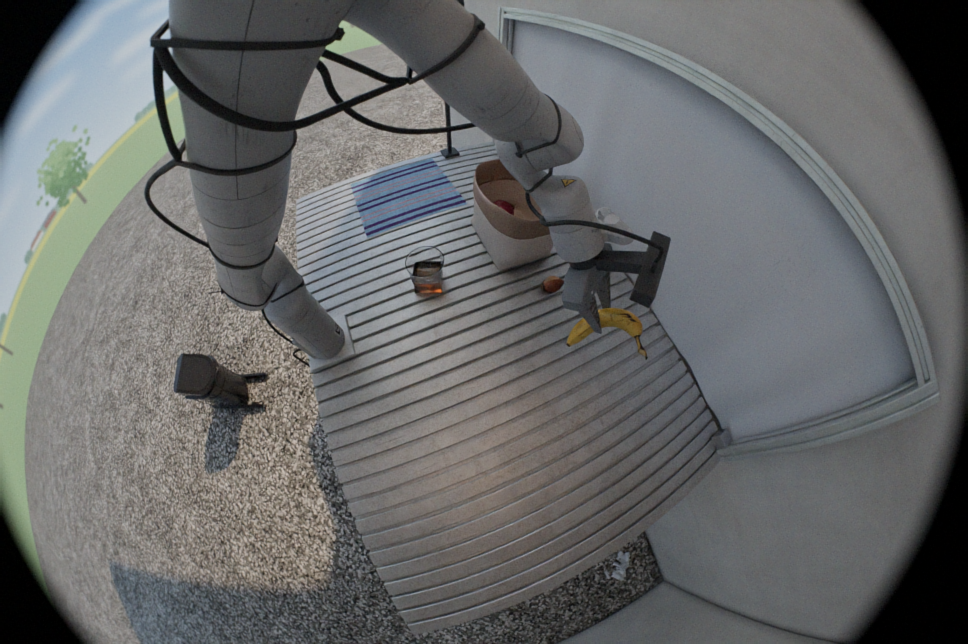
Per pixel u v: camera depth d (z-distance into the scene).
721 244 0.405
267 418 1.259
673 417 0.540
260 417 1.258
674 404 0.553
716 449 0.500
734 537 0.450
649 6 0.258
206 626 0.499
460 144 1.669
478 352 0.622
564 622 0.788
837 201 0.132
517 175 0.304
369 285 0.703
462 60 0.139
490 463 0.514
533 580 0.395
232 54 0.053
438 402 0.571
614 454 0.512
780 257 0.286
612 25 0.370
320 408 0.558
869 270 0.116
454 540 0.441
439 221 0.805
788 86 0.138
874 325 0.117
